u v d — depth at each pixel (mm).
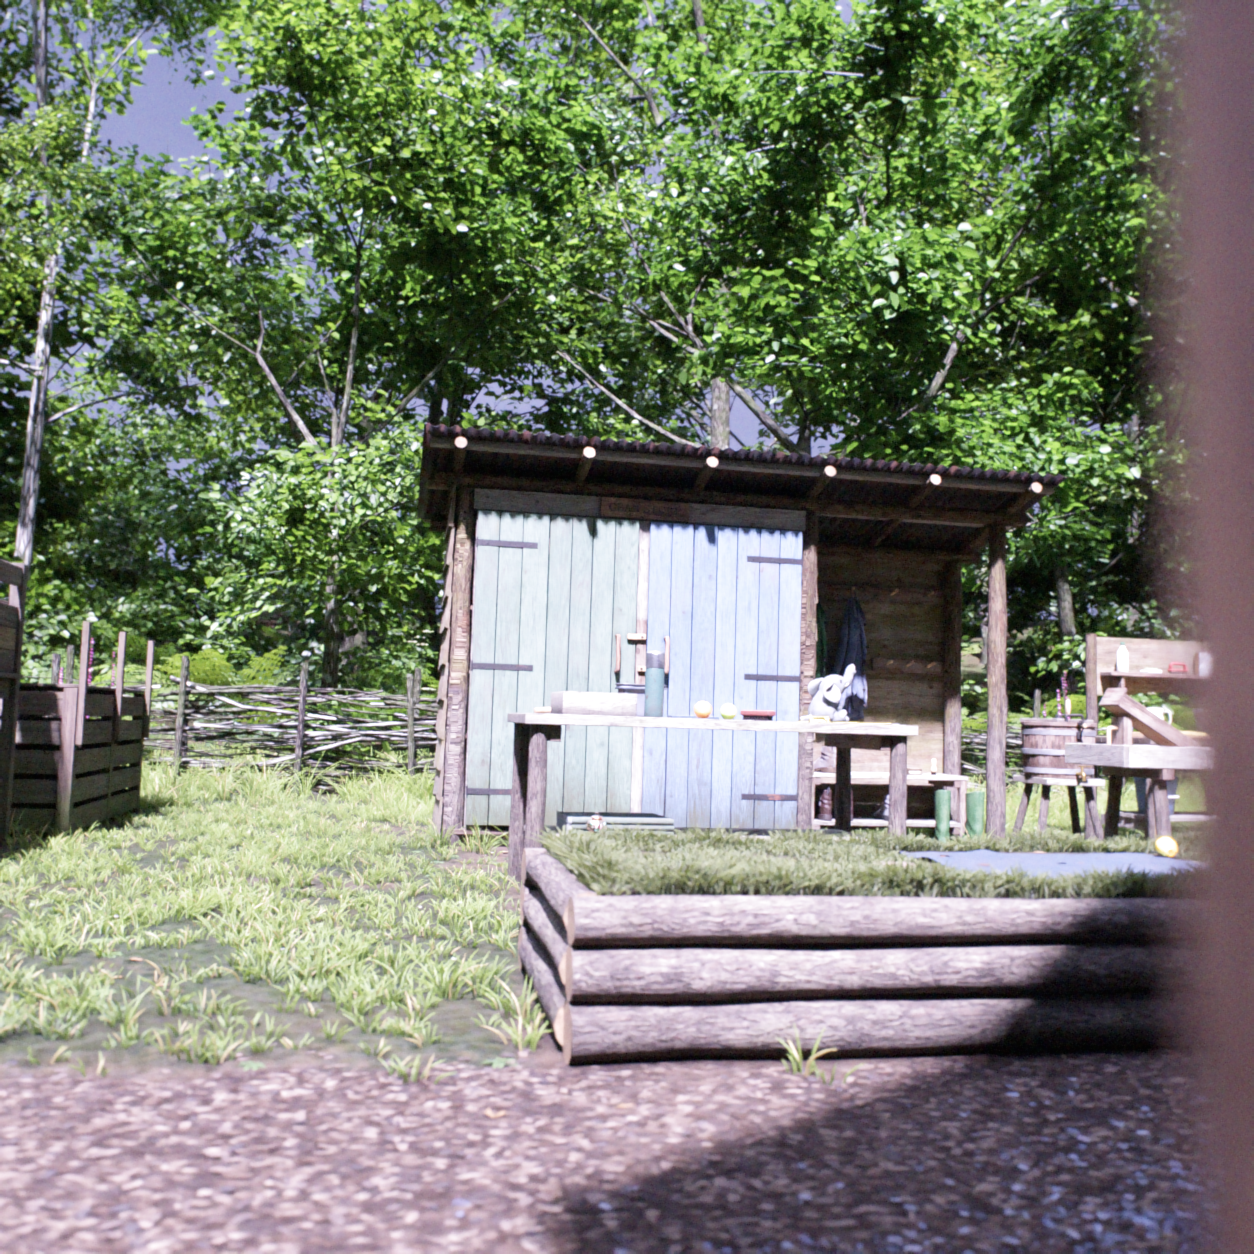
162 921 3759
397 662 22224
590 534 6485
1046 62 13218
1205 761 123
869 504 6875
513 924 3906
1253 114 107
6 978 2872
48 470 26873
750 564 6659
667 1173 1822
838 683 5058
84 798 6317
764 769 6592
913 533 7528
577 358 23817
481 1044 2508
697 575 6592
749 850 3188
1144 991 2730
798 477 6718
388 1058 2380
